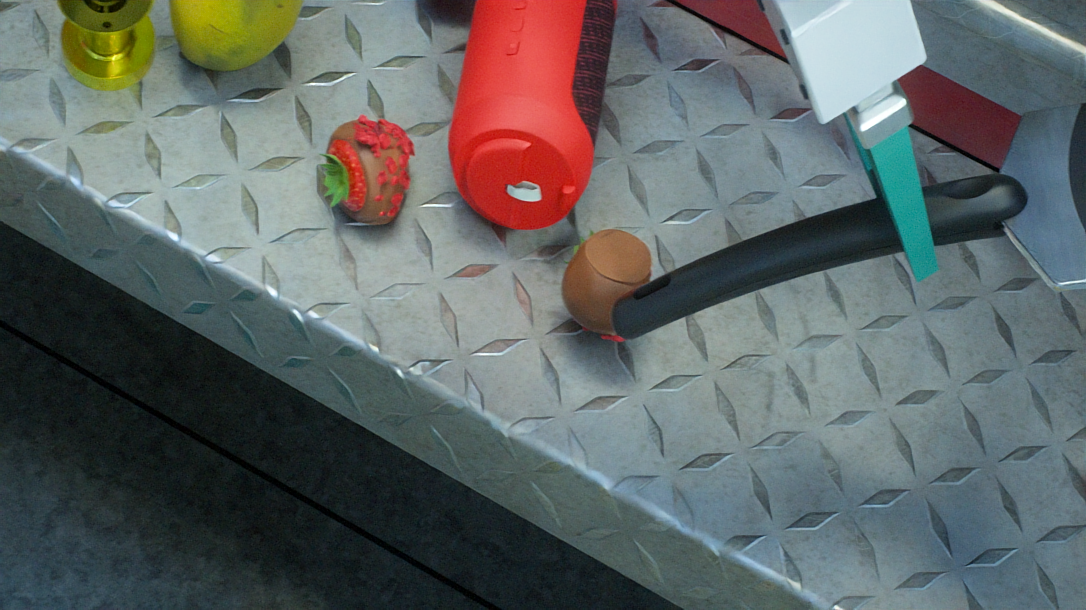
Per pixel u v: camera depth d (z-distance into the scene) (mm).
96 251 1146
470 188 1110
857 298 1153
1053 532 1093
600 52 1134
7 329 1742
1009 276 1176
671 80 1215
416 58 1197
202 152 1142
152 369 1739
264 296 1103
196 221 1118
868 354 1135
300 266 1112
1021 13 1096
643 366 1110
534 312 1118
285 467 1709
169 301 1144
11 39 1163
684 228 1161
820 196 1186
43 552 1640
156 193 1123
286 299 1101
